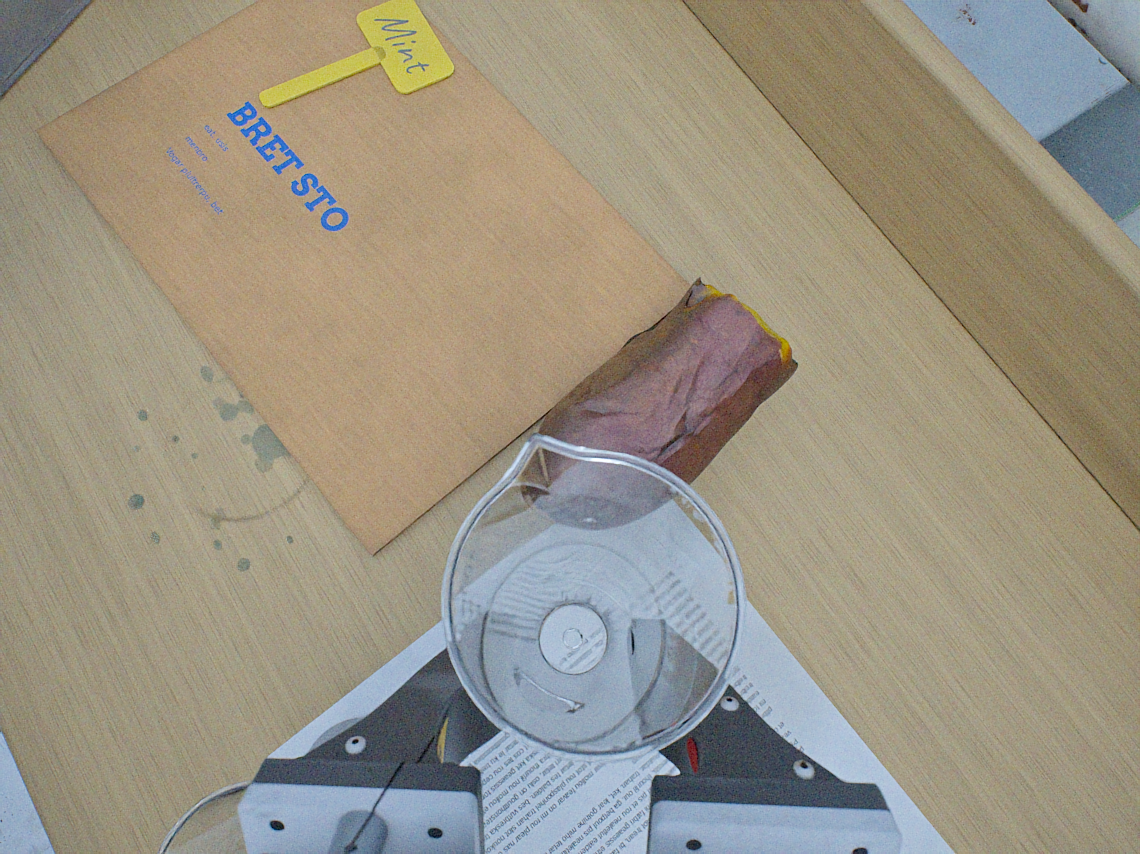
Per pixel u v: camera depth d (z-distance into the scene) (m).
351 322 0.347
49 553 0.315
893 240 0.374
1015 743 0.312
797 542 0.332
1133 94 1.473
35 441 0.328
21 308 0.346
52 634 0.306
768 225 0.379
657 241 0.373
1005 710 0.316
